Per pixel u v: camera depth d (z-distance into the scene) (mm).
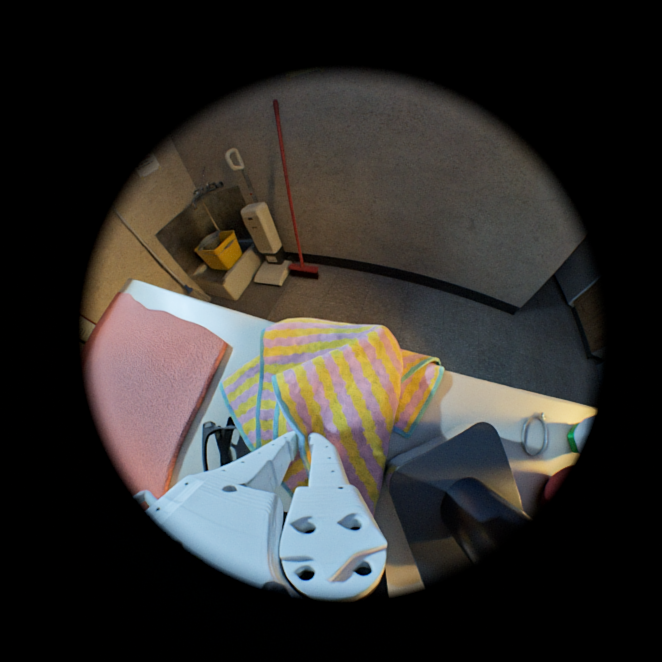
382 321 1224
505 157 406
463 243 921
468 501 57
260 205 997
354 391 121
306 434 94
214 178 936
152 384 149
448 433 106
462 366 1018
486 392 128
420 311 1241
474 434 88
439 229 918
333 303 1330
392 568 66
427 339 1132
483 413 120
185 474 106
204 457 96
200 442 123
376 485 95
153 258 926
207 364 157
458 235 892
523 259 772
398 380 128
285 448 78
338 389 123
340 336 159
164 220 893
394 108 427
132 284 302
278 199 1067
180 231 1078
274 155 762
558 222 468
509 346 1036
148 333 192
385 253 1244
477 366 1004
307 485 106
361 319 1245
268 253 1393
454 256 1030
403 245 1128
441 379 140
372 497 90
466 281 1152
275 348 152
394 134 541
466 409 124
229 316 192
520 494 76
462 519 51
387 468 102
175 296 229
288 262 1488
